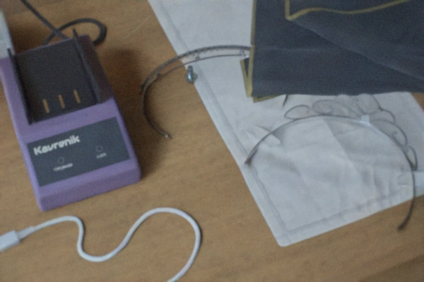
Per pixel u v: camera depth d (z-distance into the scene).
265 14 0.778
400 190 0.621
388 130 0.667
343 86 0.689
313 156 0.651
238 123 0.681
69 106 0.634
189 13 0.787
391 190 0.622
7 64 0.678
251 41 0.738
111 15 0.793
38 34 0.778
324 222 0.605
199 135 0.674
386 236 0.593
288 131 0.671
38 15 0.734
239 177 0.640
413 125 0.670
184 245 0.597
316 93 0.690
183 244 0.597
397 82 0.691
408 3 0.780
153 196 0.631
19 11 0.839
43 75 0.661
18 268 0.587
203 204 0.623
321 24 0.740
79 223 0.611
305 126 0.675
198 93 0.709
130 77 0.728
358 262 0.579
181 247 0.596
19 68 0.669
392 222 0.602
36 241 0.604
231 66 0.731
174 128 0.681
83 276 0.581
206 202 0.624
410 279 0.653
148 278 0.578
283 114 0.686
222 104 0.697
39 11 0.804
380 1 0.786
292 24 0.767
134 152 0.627
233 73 0.724
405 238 0.591
